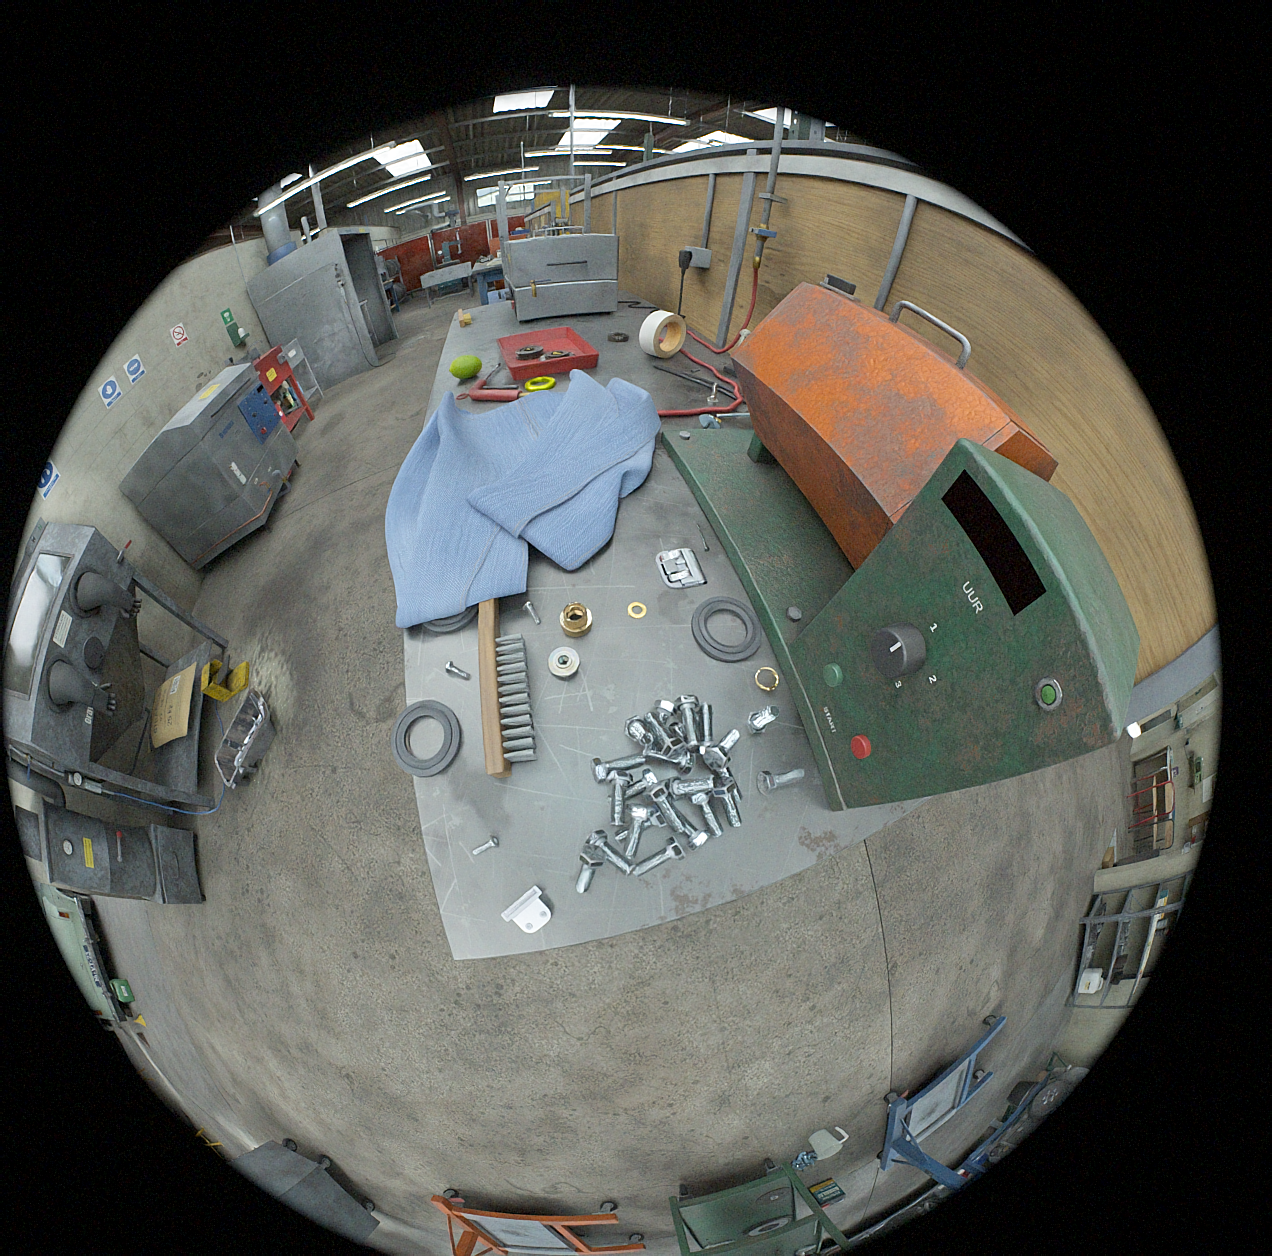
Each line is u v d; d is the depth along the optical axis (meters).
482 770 0.307
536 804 0.299
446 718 0.315
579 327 0.684
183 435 0.652
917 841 1.095
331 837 1.075
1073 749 0.073
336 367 2.306
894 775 0.211
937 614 0.152
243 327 0.970
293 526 1.625
